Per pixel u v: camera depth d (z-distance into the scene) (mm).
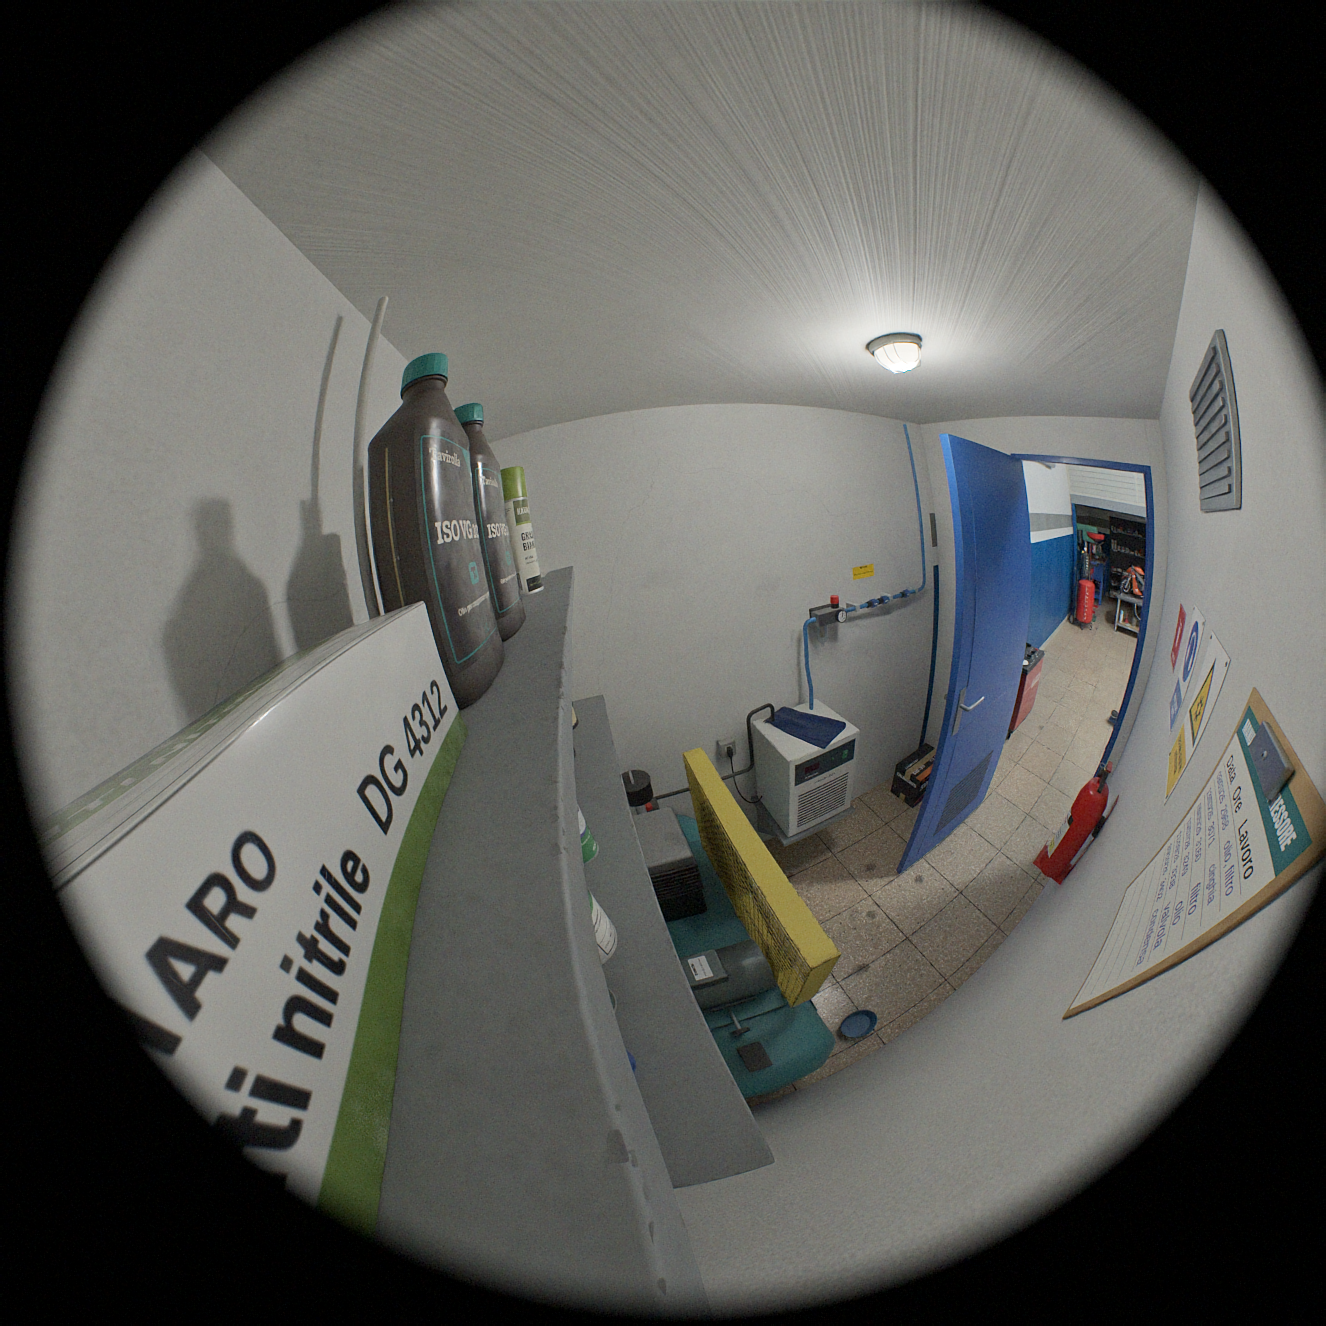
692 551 1464
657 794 1683
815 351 773
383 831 57
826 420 1478
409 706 99
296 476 155
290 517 157
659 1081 102
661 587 1465
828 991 852
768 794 1641
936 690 2063
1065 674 2251
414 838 71
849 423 1511
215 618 60
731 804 894
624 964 261
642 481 1350
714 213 218
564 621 331
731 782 1780
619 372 846
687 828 1433
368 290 131
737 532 1494
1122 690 1390
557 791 109
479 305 322
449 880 66
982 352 479
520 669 227
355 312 148
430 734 110
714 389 1139
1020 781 1523
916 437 1639
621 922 323
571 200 152
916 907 1132
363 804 54
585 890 85
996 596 1051
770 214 211
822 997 828
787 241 278
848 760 1453
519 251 226
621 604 1439
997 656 1144
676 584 1478
